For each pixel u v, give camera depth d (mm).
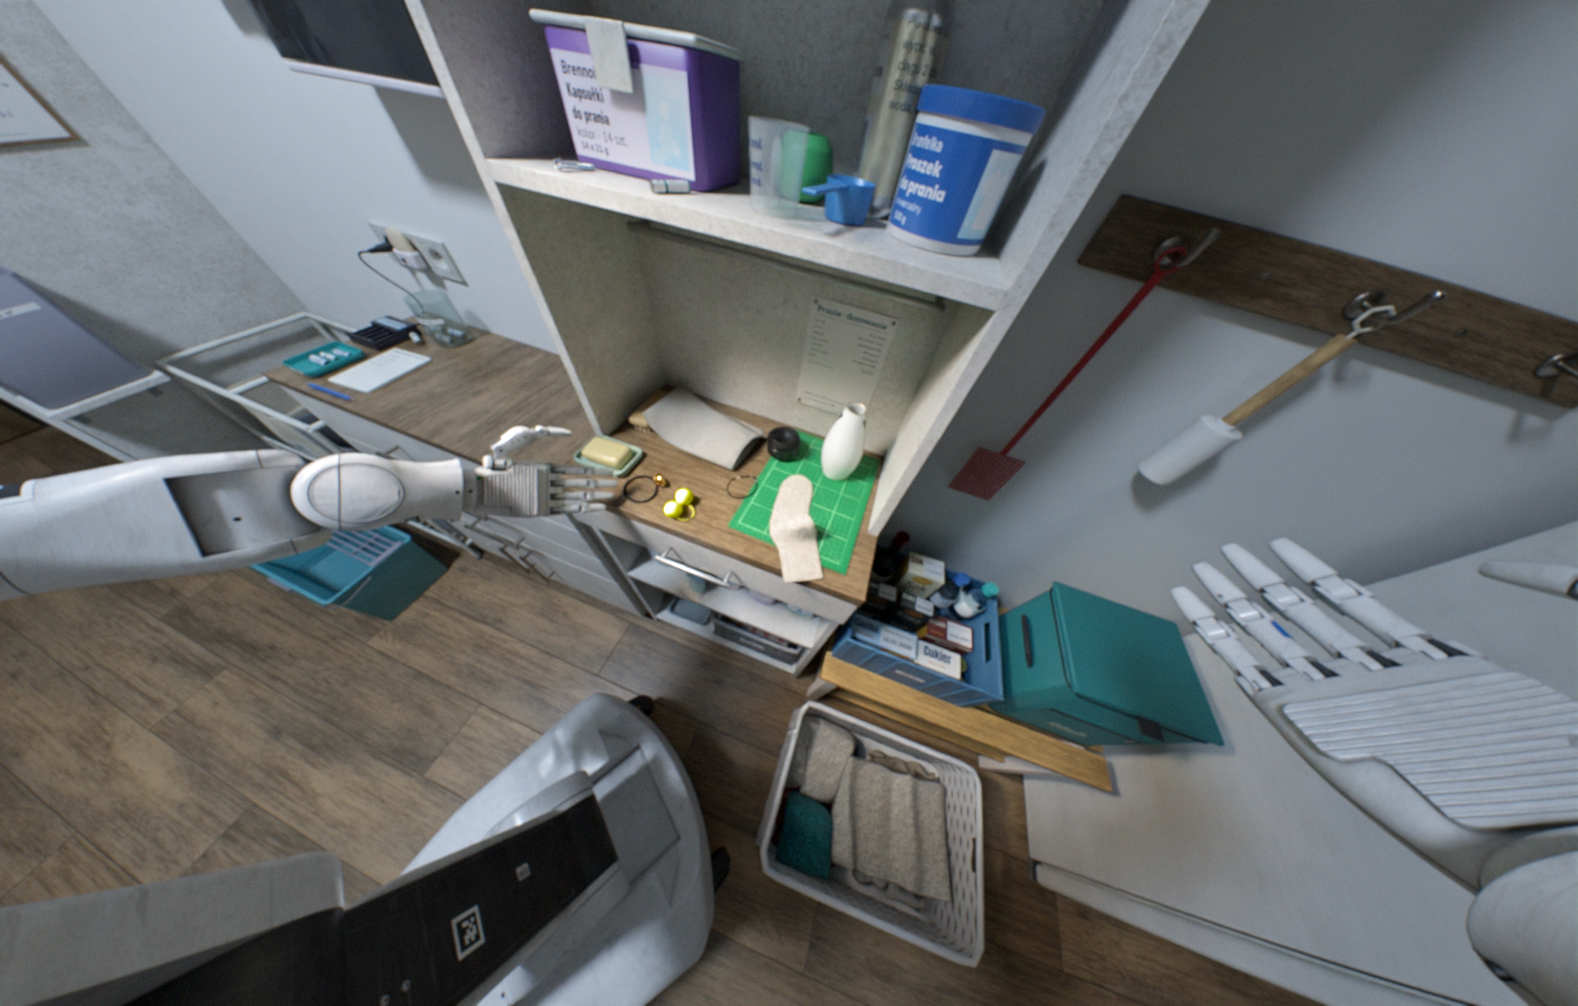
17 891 673
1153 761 750
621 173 367
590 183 328
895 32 287
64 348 690
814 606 600
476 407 695
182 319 887
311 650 1062
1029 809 1018
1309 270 344
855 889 890
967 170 276
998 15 303
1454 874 99
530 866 402
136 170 760
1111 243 382
